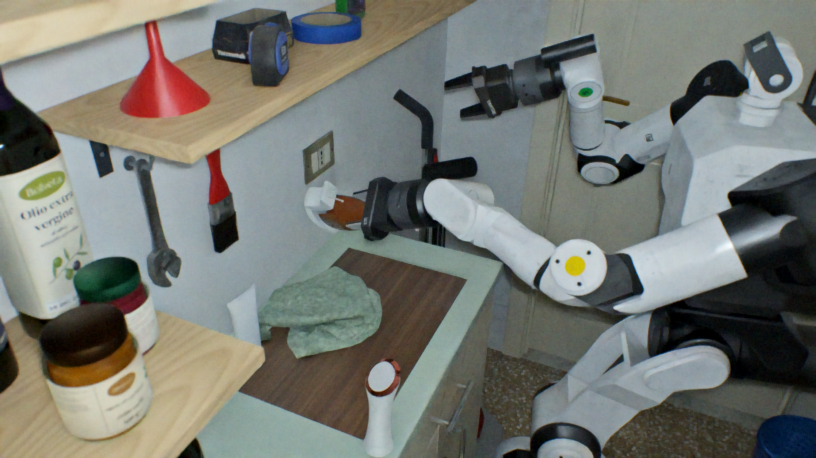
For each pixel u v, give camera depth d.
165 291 0.967
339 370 1.075
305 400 1.016
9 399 0.621
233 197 1.072
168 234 0.943
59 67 0.713
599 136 1.277
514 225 0.950
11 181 0.581
